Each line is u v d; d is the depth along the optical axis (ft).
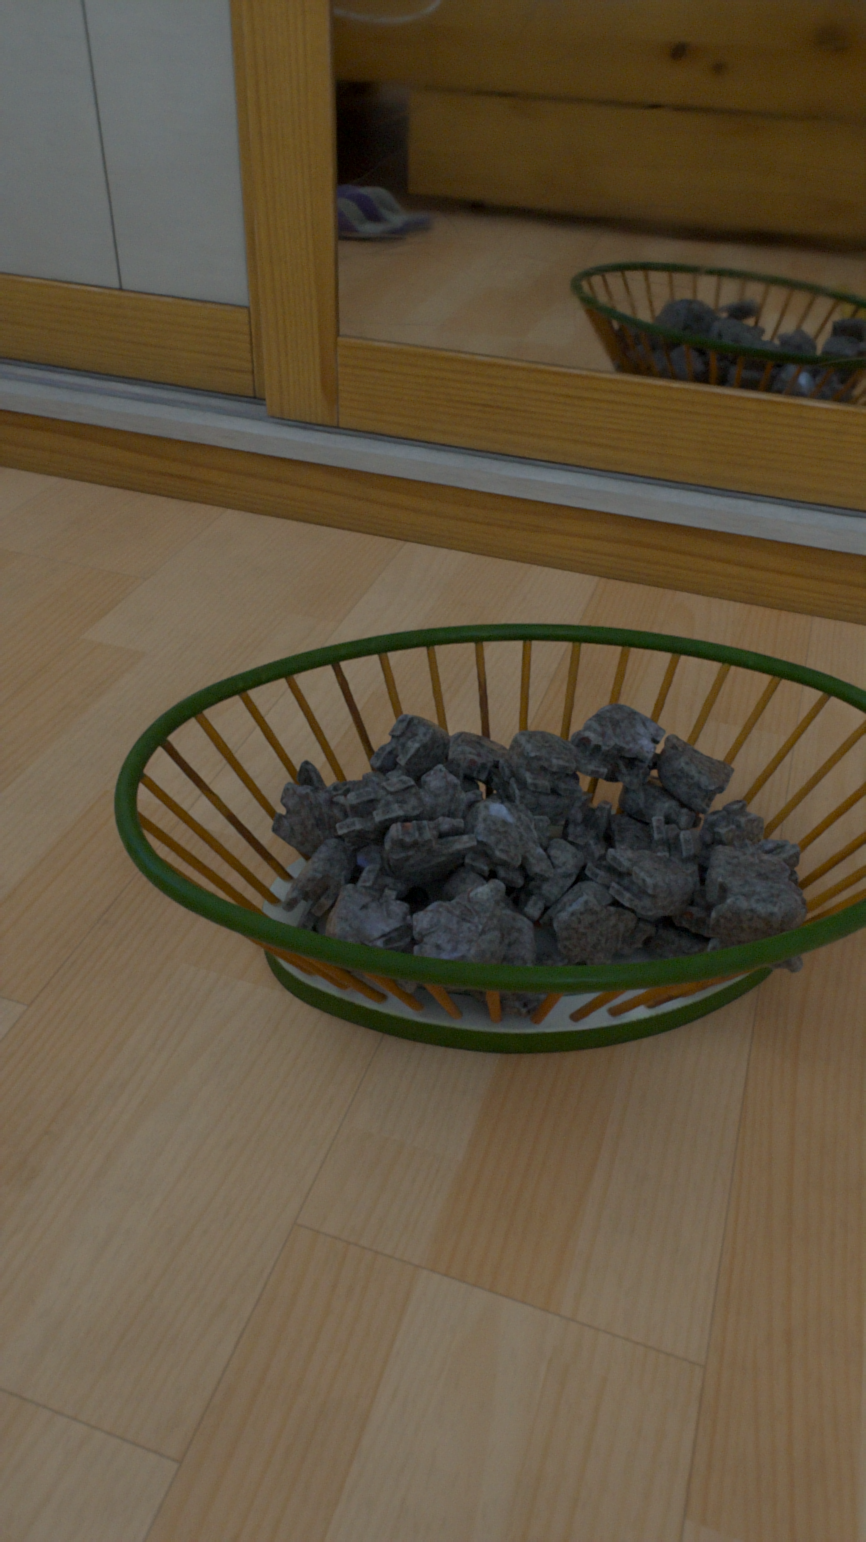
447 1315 1.654
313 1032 2.055
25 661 3.006
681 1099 1.964
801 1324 1.660
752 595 3.351
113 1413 1.536
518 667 3.057
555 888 2.068
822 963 2.229
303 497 3.663
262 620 3.214
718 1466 1.507
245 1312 1.649
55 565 3.435
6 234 3.691
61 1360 1.589
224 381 3.713
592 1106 1.947
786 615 3.327
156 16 3.162
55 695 2.885
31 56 3.338
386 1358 1.603
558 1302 1.674
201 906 1.735
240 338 3.608
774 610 3.348
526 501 3.415
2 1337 1.611
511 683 2.993
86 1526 1.431
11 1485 1.465
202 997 2.113
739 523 3.205
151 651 3.065
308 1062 2.002
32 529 3.621
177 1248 1.723
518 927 1.928
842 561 3.205
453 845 2.009
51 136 3.456
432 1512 1.454
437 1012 2.020
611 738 2.207
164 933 2.239
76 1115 1.903
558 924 2.021
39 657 3.024
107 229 3.567
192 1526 1.434
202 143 3.318
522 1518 1.452
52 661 3.010
